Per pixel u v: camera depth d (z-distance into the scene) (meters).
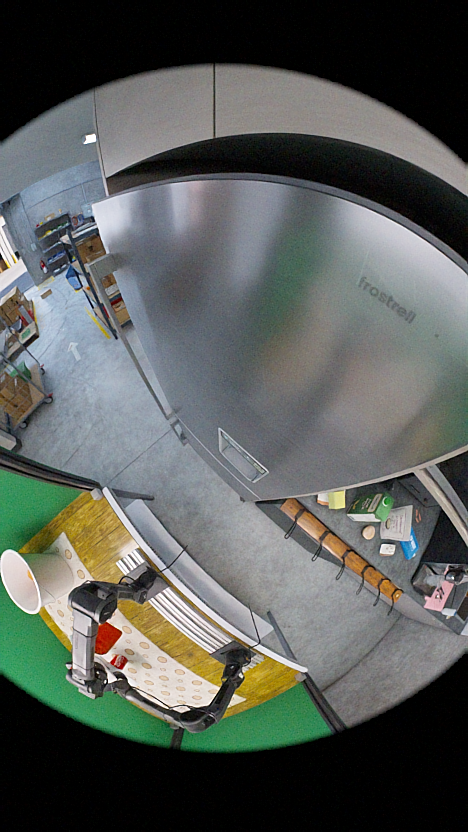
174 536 1.351
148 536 1.156
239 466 0.724
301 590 1.111
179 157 0.212
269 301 0.150
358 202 0.050
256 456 0.462
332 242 0.080
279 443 0.322
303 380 0.186
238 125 0.053
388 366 0.107
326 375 0.159
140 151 0.112
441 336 0.064
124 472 1.579
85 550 0.608
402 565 0.486
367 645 0.643
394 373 0.106
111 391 1.959
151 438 1.728
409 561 0.487
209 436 0.713
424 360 0.082
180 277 0.211
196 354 0.330
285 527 1.104
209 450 0.947
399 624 0.641
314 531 0.652
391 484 0.647
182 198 0.115
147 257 0.227
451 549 0.336
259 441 0.382
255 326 0.184
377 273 0.074
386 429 0.139
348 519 0.630
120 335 0.493
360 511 0.557
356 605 0.953
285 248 0.105
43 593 0.322
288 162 0.224
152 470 1.596
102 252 1.463
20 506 0.445
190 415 0.727
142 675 0.291
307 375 0.177
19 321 2.593
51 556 0.519
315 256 0.095
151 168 0.225
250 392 0.281
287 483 0.434
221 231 0.125
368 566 0.541
